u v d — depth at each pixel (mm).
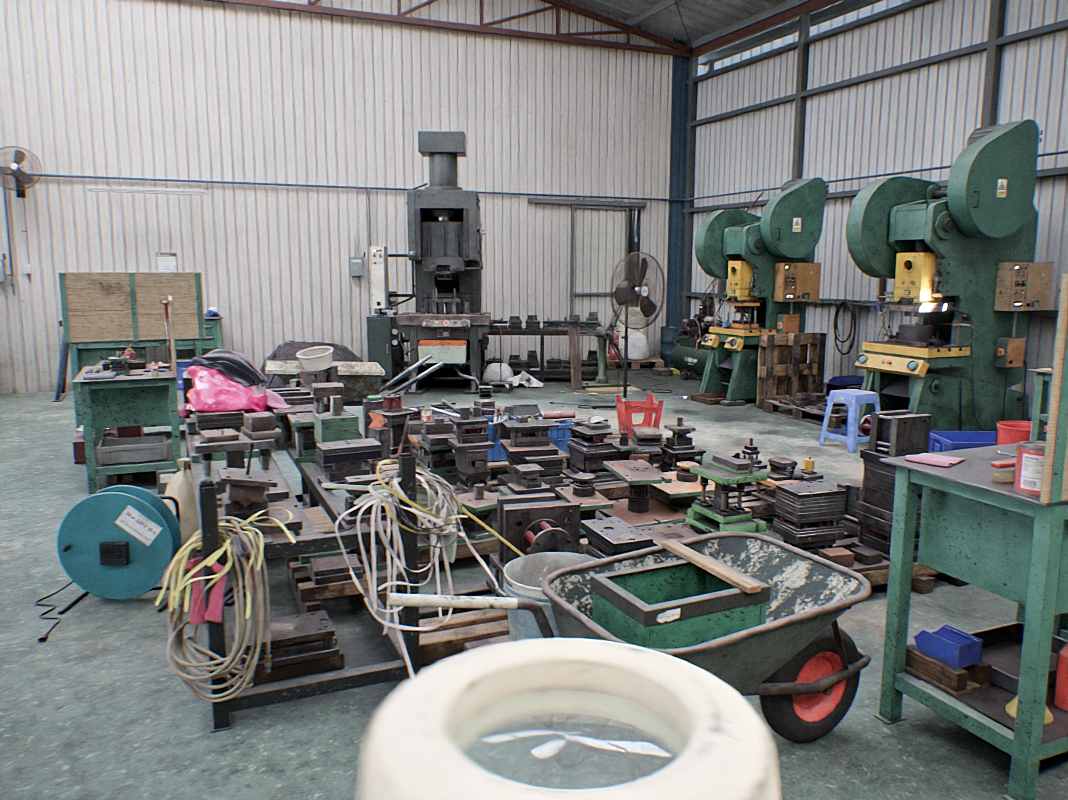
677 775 310
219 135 10208
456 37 11187
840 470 6153
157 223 10084
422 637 3043
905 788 2399
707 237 9196
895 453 3772
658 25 12063
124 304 6880
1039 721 2291
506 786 303
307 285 10866
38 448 6820
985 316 7318
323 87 10615
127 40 9680
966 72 8392
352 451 3325
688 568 2506
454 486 5133
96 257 9872
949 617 3573
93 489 5443
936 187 7477
